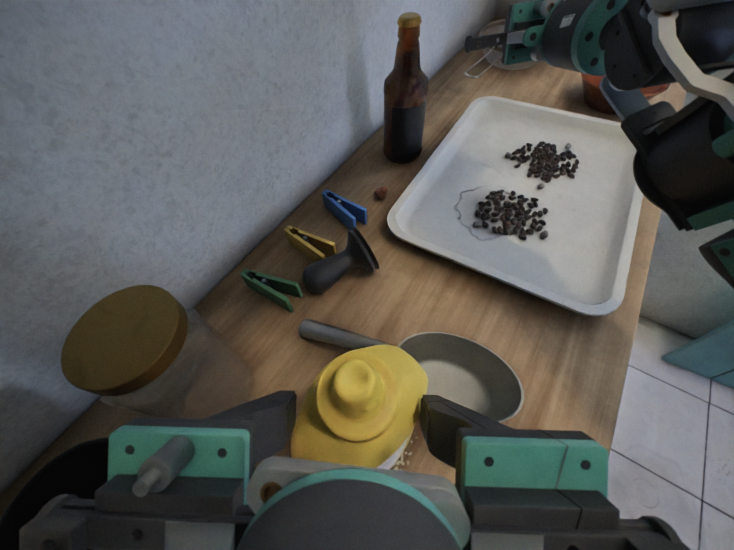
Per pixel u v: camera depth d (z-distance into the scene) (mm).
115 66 229
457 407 152
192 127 295
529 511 88
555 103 584
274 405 149
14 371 258
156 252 318
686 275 1035
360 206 426
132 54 234
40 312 256
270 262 417
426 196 464
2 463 281
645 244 394
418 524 63
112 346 207
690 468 959
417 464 279
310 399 170
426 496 77
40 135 212
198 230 349
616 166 473
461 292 373
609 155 488
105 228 270
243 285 399
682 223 221
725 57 193
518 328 343
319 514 61
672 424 1027
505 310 356
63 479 227
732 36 183
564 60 265
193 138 300
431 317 357
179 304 229
